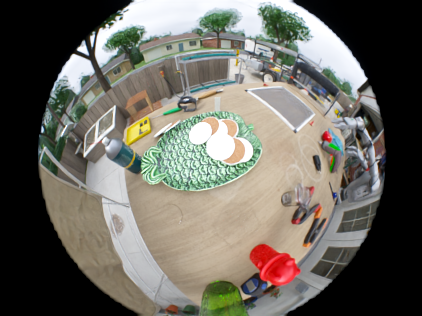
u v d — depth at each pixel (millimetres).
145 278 414
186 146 310
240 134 326
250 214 227
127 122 1708
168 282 462
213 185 234
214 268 154
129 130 374
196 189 229
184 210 236
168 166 280
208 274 143
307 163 285
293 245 158
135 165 248
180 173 273
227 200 247
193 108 417
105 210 845
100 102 950
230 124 300
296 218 188
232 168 276
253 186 261
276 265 77
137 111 1774
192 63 1541
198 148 306
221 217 227
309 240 146
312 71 337
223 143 277
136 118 1634
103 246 80
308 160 290
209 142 288
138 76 1175
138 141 344
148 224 210
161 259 159
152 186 264
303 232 172
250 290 73
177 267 150
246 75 2731
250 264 153
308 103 530
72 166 650
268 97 480
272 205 232
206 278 134
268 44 1337
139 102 1642
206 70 1837
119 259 93
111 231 701
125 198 990
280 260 85
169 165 282
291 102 484
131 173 281
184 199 249
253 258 145
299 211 194
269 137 339
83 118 778
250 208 234
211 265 160
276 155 304
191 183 254
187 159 291
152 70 1250
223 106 420
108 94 988
